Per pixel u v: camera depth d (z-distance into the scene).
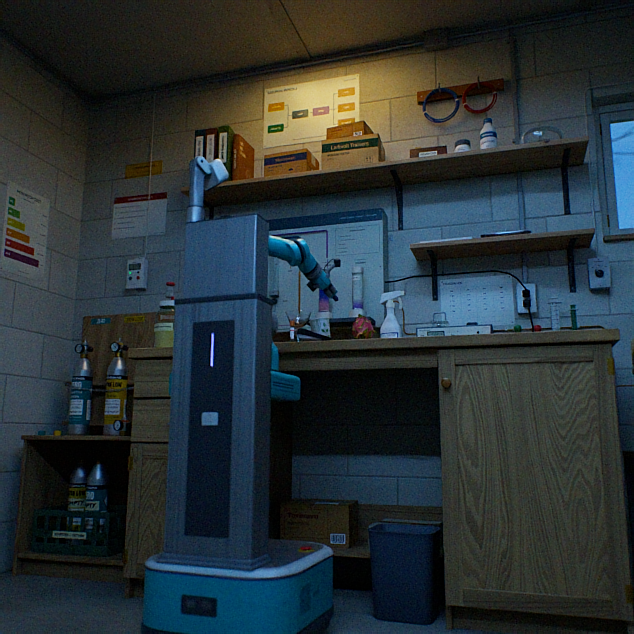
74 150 3.156
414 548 1.943
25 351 2.770
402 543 1.959
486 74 2.655
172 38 2.789
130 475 2.253
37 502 2.674
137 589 2.221
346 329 2.542
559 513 1.812
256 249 1.687
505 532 1.847
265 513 1.612
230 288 1.689
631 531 2.171
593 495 1.793
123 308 3.007
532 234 2.294
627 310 2.326
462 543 1.877
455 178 2.604
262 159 2.917
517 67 2.619
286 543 1.883
